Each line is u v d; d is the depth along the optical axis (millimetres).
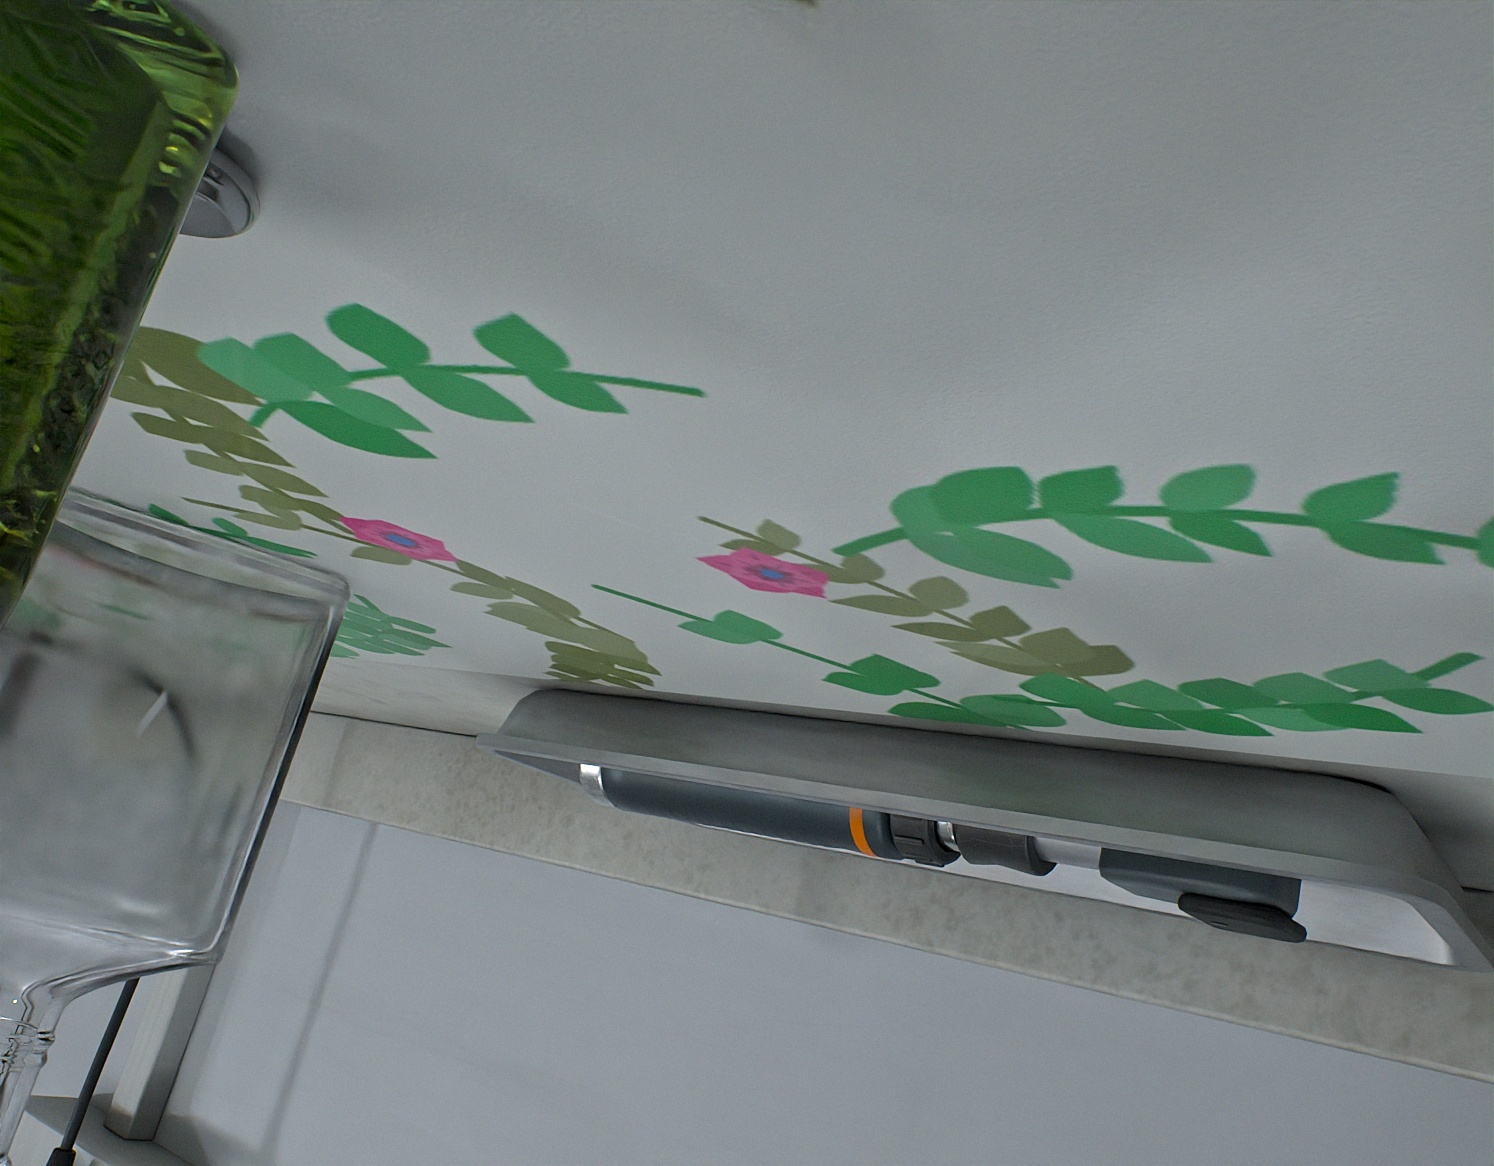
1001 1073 408
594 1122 491
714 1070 469
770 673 291
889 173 100
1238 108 84
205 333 171
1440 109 80
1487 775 225
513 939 550
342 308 152
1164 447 134
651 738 357
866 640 241
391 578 293
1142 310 110
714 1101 464
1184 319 110
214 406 201
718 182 107
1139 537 159
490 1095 526
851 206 106
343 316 154
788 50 90
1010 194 99
